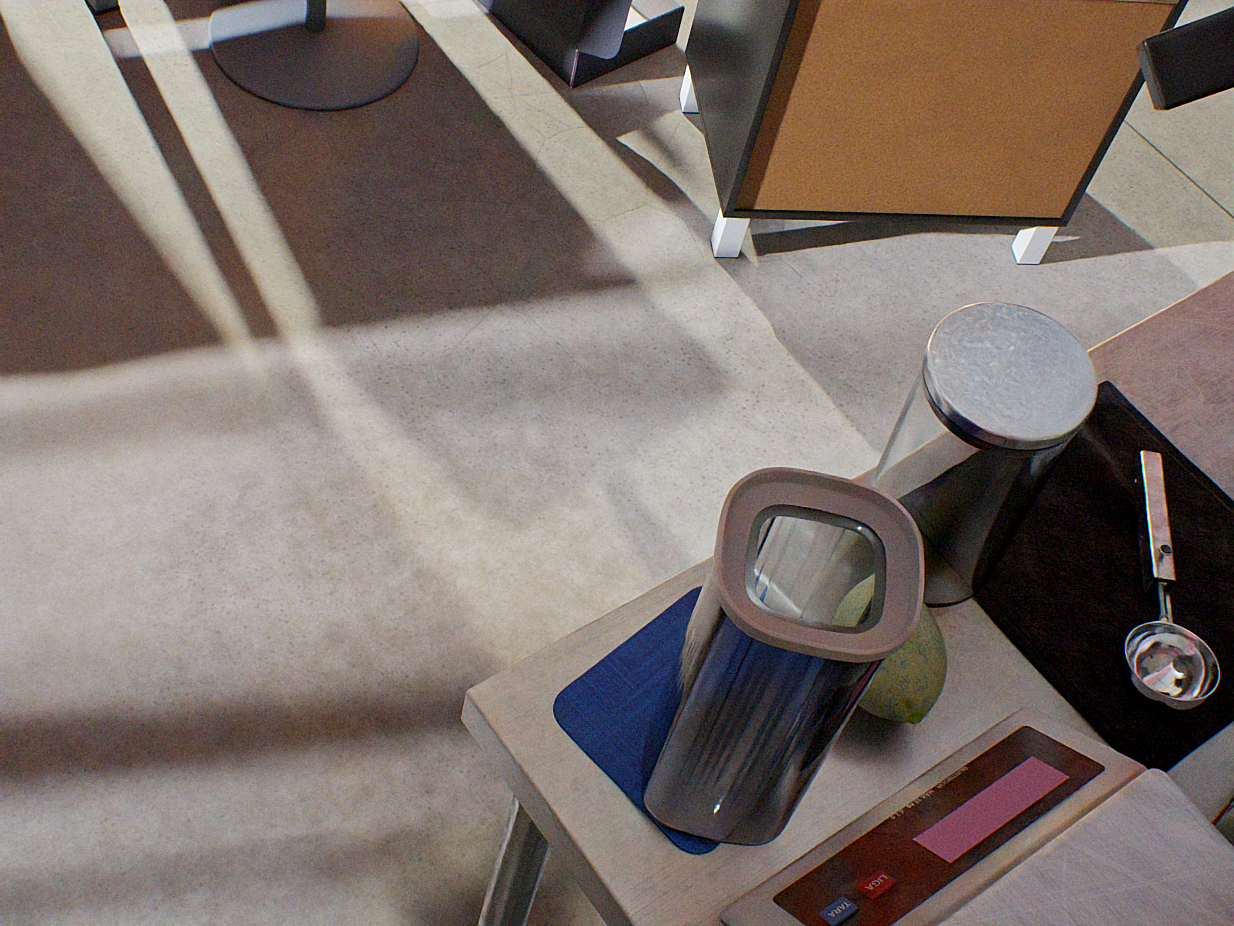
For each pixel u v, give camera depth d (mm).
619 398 2401
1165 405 1346
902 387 2506
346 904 1896
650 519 2284
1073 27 2313
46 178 2466
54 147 2505
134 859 1885
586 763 1071
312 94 2644
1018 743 1072
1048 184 2563
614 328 2479
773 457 2385
